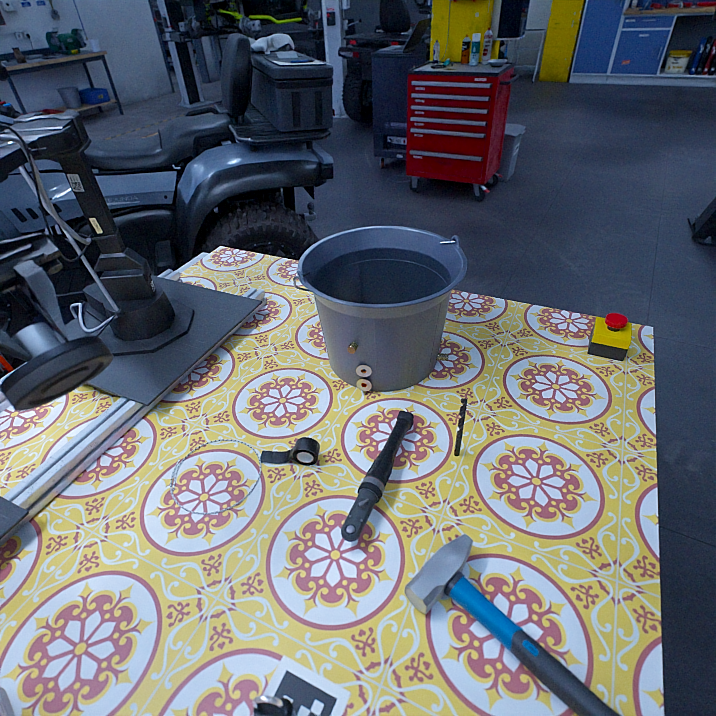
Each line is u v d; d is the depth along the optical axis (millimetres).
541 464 769
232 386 958
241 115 2382
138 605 627
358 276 1022
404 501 729
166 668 567
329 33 6037
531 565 641
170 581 650
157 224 2447
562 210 3725
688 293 2721
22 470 816
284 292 1237
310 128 2245
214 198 2107
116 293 984
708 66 6737
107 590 645
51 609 629
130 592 641
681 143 4878
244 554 675
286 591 631
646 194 3885
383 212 3883
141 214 2398
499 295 2810
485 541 671
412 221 3712
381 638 580
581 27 7124
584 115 5971
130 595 638
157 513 735
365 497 701
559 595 609
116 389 900
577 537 669
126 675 564
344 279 1008
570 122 5748
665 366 2248
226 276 1322
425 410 878
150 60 8263
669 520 1635
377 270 1023
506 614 594
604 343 947
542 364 962
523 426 835
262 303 1180
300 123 2214
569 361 964
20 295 2067
